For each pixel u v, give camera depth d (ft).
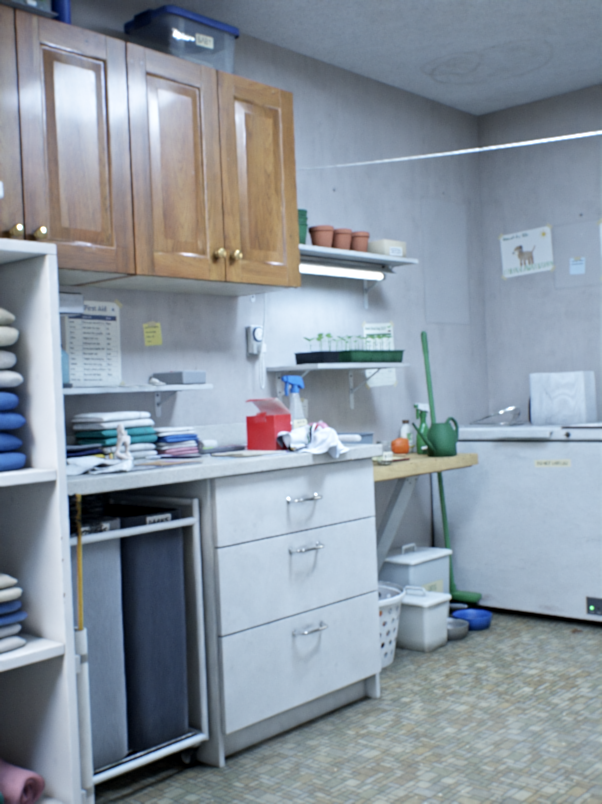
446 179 15.597
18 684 5.956
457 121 15.886
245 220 10.639
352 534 10.312
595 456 13.141
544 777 8.355
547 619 13.889
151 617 8.544
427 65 13.688
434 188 15.330
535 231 15.721
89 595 8.051
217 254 10.257
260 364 11.829
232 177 10.486
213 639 8.872
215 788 8.419
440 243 15.423
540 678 11.145
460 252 15.863
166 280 10.018
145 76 9.607
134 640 8.432
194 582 9.017
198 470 8.565
